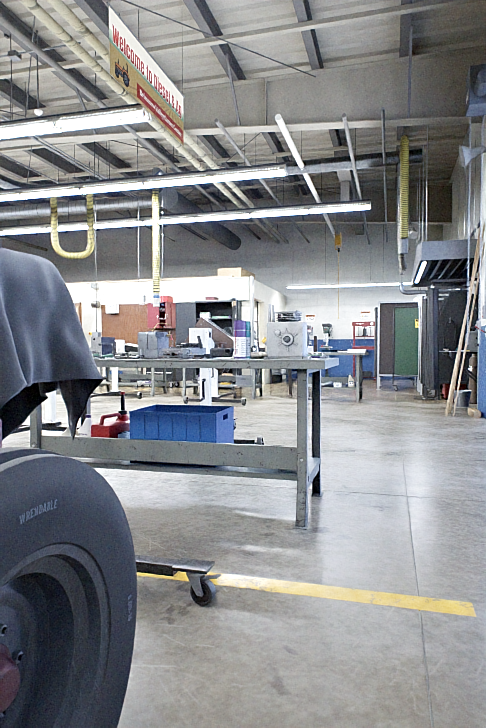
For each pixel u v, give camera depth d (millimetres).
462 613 1784
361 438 5285
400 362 11475
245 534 2546
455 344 9027
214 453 2827
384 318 11624
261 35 6713
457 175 11938
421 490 3336
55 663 980
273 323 2824
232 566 2172
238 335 2696
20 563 774
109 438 2991
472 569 2141
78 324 2226
